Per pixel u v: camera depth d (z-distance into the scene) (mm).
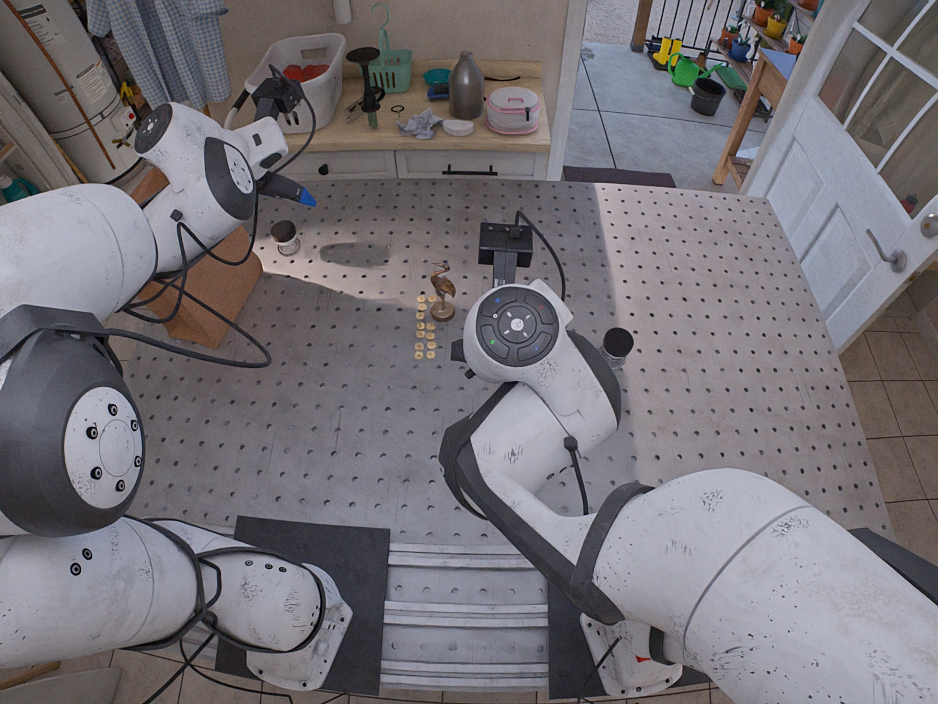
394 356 1085
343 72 1607
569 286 1191
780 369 1051
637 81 3348
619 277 1207
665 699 1285
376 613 751
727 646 186
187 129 495
